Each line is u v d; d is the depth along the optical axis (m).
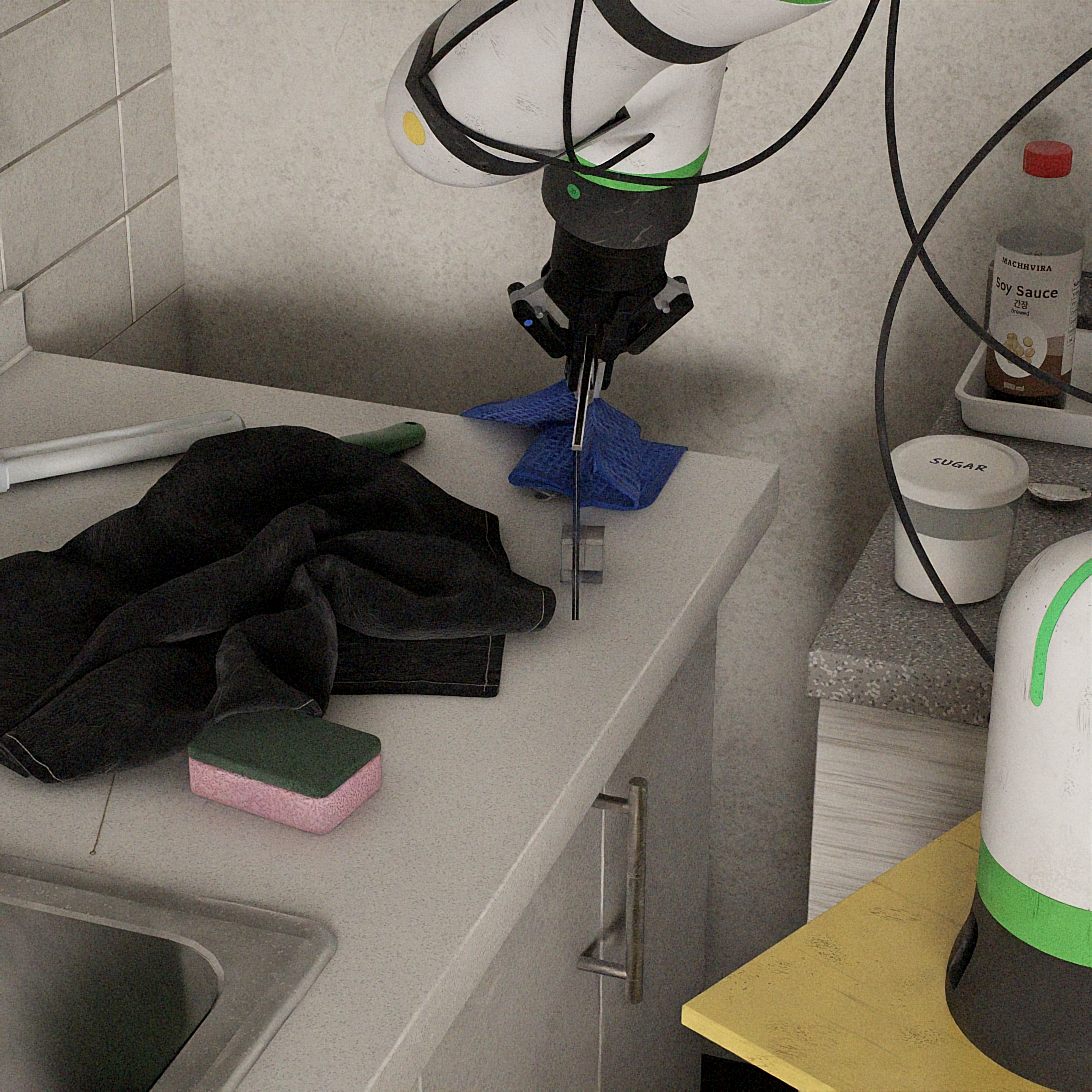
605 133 1.631
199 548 1.781
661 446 1.969
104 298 2.277
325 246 2.355
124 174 2.278
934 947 1.372
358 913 1.459
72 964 1.467
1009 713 1.235
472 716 1.641
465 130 1.541
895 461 1.760
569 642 1.722
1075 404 2.041
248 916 1.449
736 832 2.472
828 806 1.780
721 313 2.254
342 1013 1.381
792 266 2.214
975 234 2.149
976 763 1.728
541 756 1.601
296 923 1.443
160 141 2.329
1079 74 2.066
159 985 1.452
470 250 2.309
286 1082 1.332
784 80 2.148
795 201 2.189
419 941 1.436
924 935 1.381
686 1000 2.118
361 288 2.361
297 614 1.639
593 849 1.795
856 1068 1.286
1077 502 1.884
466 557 1.734
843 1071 1.284
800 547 2.323
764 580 2.349
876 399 1.352
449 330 2.349
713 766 2.450
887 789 1.759
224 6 2.289
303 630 1.640
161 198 2.347
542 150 1.549
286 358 2.418
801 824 2.444
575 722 1.635
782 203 2.194
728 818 2.468
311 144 2.317
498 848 1.514
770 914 2.498
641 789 1.723
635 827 1.736
